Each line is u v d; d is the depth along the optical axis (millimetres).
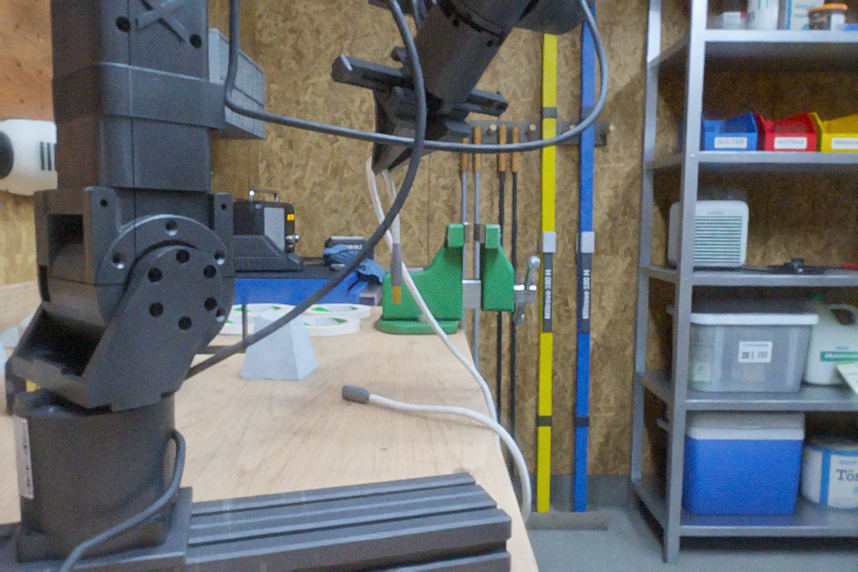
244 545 286
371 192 623
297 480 434
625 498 2499
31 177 512
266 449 491
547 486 2339
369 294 1337
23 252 986
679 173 2366
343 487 347
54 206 277
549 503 2480
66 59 270
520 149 324
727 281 1991
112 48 255
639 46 2317
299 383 683
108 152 258
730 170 2293
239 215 1641
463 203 2324
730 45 1963
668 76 2328
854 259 2401
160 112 269
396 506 325
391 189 556
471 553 316
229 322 1044
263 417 568
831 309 2421
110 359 250
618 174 2365
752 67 2249
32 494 261
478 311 2418
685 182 1955
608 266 2402
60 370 259
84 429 256
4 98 895
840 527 2079
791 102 2339
